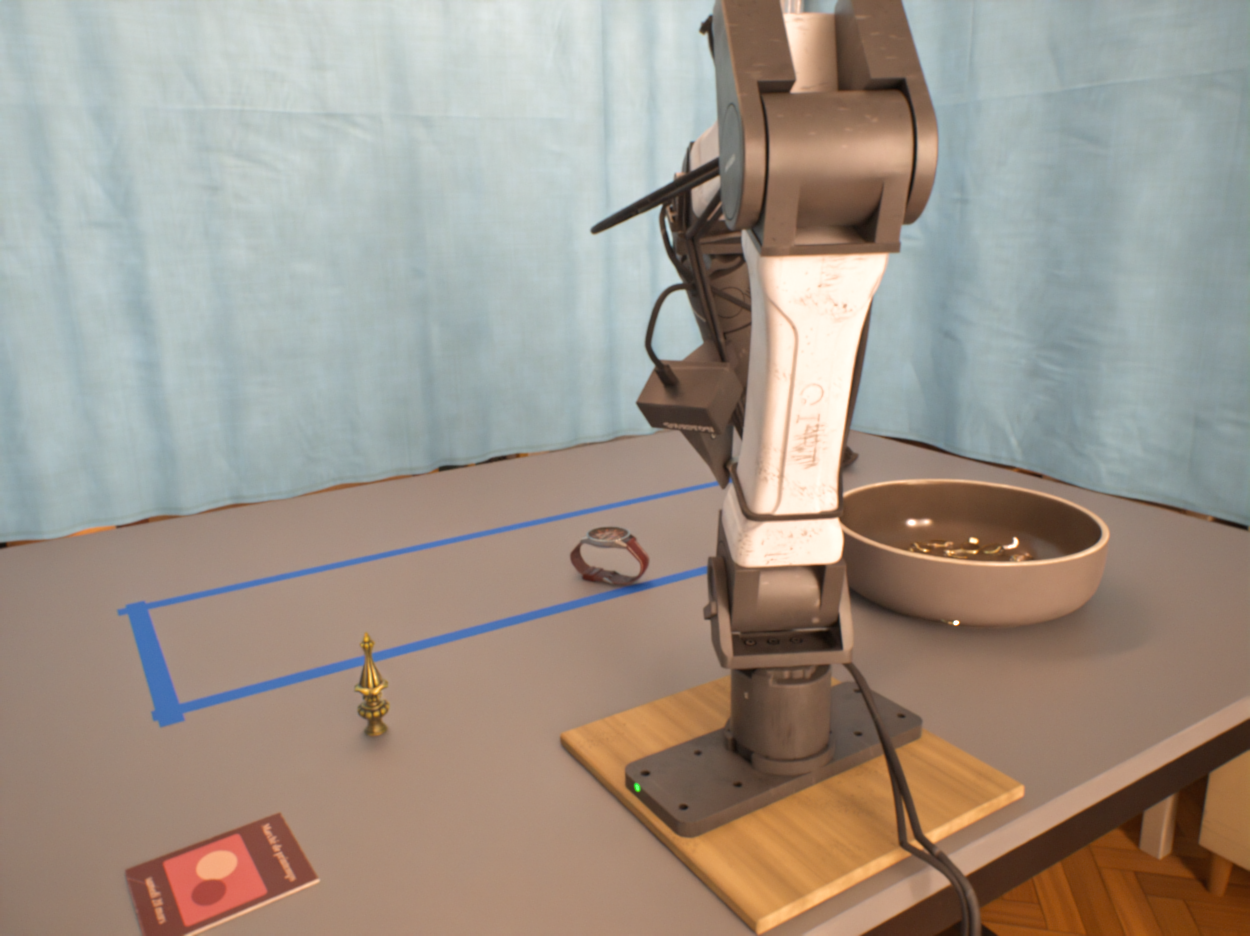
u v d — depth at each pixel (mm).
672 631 816
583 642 800
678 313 1485
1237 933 1679
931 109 435
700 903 502
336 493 1232
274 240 1151
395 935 486
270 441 1193
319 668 767
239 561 1004
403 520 1120
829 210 447
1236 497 1041
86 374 1081
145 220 1072
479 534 1066
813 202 442
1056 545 918
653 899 506
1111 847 1900
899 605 810
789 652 576
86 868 543
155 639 827
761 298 482
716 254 730
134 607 895
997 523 969
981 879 573
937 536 985
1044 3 1135
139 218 1070
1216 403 1042
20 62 993
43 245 1039
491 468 1329
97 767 640
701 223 623
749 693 579
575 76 1318
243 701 720
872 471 1268
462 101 1245
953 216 1288
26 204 1022
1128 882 1804
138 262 1082
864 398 1463
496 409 1376
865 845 530
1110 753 626
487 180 1292
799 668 576
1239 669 730
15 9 980
